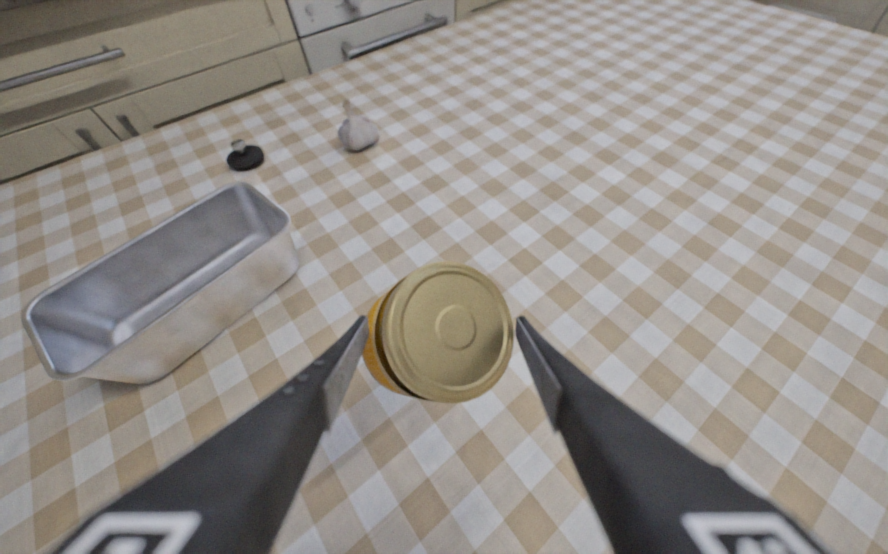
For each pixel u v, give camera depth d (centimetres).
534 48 71.5
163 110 65.3
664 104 58.4
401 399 31.6
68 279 31.3
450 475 28.1
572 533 25.8
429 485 27.7
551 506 26.7
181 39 61.1
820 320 35.1
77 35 53.2
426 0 84.5
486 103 59.9
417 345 15.2
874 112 55.6
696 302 36.6
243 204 40.1
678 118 56.0
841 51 67.6
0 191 49.7
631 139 53.1
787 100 58.2
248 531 6.8
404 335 15.1
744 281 38.0
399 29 84.8
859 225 42.1
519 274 39.2
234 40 65.5
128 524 6.3
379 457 29.0
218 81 68.0
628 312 36.1
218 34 64.0
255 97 63.0
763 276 38.3
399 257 41.0
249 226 42.4
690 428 29.6
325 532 26.1
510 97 60.9
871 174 47.3
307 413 9.9
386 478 28.1
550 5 84.6
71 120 58.2
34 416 31.6
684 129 54.2
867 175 47.2
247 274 33.9
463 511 26.7
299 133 56.1
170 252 36.9
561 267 39.6
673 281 38.2
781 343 33.8
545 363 12.5
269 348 34.8
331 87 64.4
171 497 6.8
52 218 46.3
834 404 30.5
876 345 33.5
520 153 51.8
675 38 72.6
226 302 33.8
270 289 37.6
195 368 33.8
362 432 30.1
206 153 53.7
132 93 61.3
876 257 39.4
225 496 6.9
